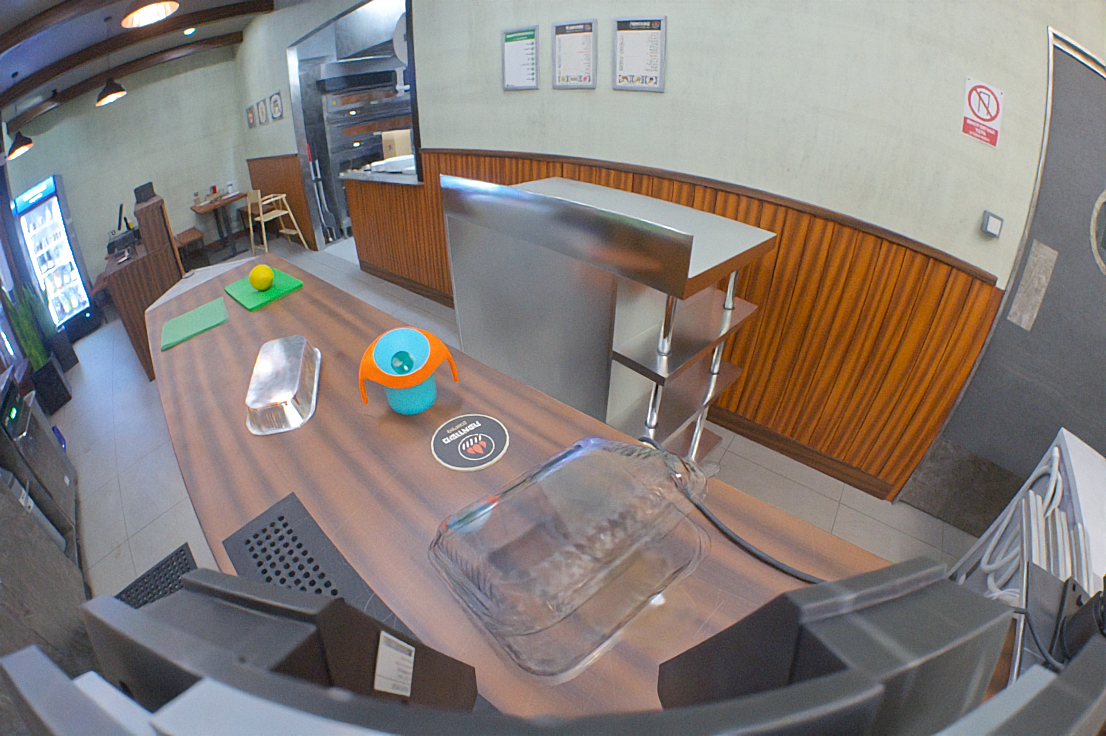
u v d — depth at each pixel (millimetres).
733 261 1070
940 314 1146
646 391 1459
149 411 2119
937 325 1169
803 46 1042
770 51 1126
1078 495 491
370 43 2965
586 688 288
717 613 334
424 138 2433
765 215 1458
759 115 1285
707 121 1422
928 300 1161
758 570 365
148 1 764
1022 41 466
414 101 2309
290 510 412
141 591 1146
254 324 778
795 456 1836
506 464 489
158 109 3427
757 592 346
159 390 597
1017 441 1062
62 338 2427
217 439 506
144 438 1912
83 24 1058
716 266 1006
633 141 1660
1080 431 803
